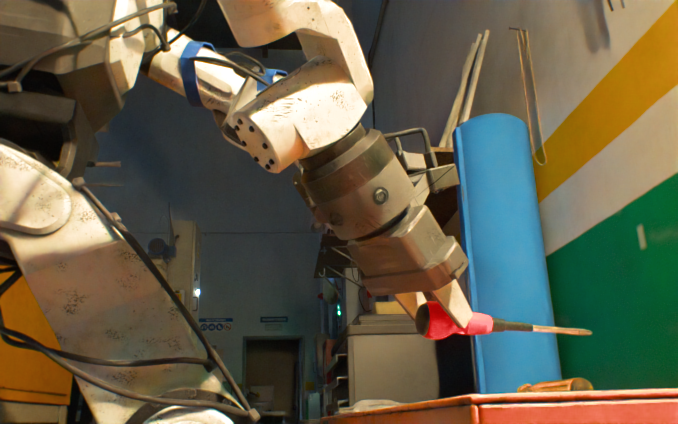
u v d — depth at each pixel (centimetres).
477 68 211.3
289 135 53.0
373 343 194.2
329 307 958.2
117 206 1216.2
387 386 190.4
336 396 236.6
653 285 120.4
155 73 101.5
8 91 66.2
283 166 54.4
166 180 1242.1
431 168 63.8
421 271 57.2
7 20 64.9
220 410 59.6
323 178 55.1
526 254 158.2
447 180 64.8
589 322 145.5
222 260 1201.0
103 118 79.4
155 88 1304.0
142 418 58.3
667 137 116.2
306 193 80.3
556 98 163.4
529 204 163.9
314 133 53.9
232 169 1262.2
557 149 162.7
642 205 124.2
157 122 1280.0
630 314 128.4
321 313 1156.7
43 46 65.6
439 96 285.7
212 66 101.6
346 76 55.2
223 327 1160.7
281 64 1349.1
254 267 1202.3
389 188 55.9
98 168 1237.3
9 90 65.8
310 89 54.0
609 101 136.9
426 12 311.9
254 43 50.4
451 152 199.3
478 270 161.0
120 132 1265.8
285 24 49.6
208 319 1162.9
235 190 1248.5
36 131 74.0
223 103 102.9
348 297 550.0
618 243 133.0
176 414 56.7
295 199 1253.9
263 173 1265.5
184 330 62.8
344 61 54.4
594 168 143.4
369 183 55.1
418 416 35.7
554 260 164.4
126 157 1249.9
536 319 153.2
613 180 135.1
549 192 167.6
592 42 144.5
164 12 86.6
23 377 233.8
